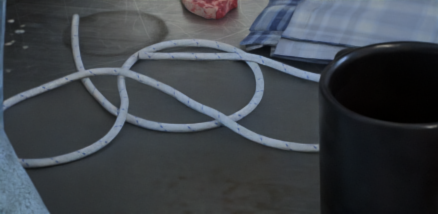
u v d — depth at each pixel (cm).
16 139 78.4
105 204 71.6
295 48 85.6
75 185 73.6
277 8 90.9
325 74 61.6
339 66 62.8
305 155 75.5
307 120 79.1
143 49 87.4
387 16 88.8
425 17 88.9
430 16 89.1
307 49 85.4
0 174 54.8
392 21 88.0
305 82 83.5
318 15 89.0
